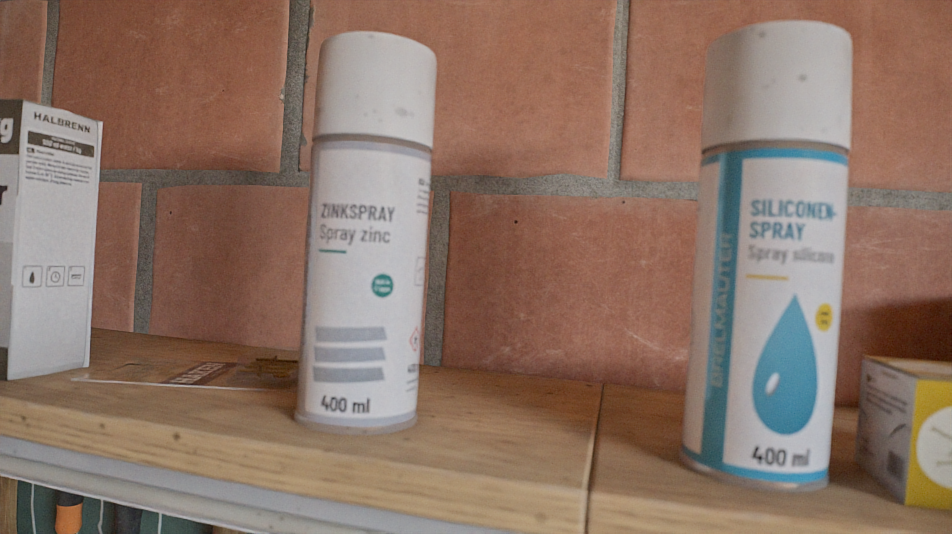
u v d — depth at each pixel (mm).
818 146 244
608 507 232
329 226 293
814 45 243
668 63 459
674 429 337
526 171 486
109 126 589
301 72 537
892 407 253
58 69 606
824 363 247
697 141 454
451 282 501
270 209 543
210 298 557
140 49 580
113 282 586
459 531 267
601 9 473
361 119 290
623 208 468
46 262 364
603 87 472
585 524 236
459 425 320
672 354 458
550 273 482
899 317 419
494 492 243
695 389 270
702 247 272
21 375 353
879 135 423
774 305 245
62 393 326
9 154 343
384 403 297
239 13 552
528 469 257
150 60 577
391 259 296
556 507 237
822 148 244
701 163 280
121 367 407
